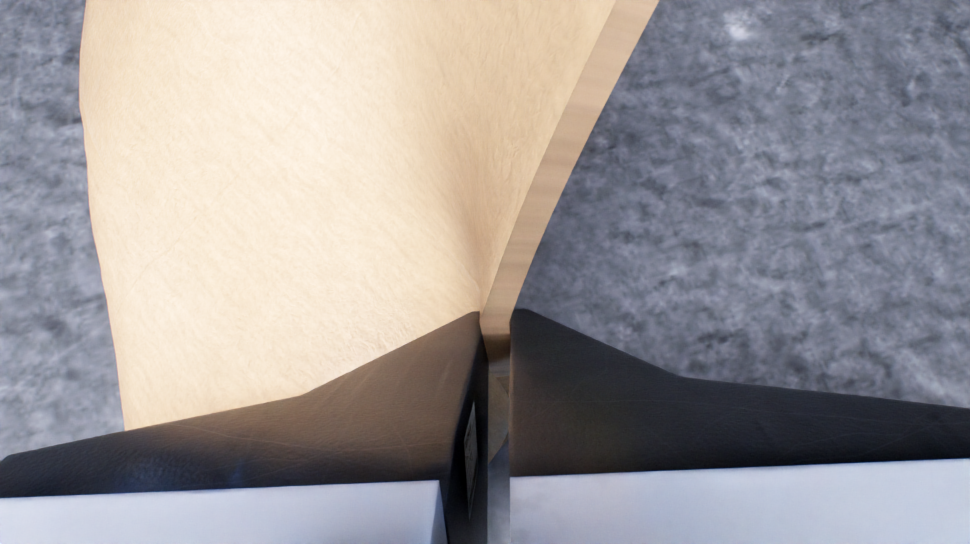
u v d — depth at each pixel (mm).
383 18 113
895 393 202
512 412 53
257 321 135
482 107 81
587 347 73
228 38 142
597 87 58
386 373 67
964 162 225
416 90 107
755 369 203
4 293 201
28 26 227
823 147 225
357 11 119
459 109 90
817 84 232
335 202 131
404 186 120
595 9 55
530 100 66
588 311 206
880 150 225
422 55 102
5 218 207
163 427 55
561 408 53
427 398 58
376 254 128
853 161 224
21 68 222
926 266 214
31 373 194
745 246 214
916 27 240
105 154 162
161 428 54
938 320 209
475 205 86
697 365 202
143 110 155
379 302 129
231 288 138
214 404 135
